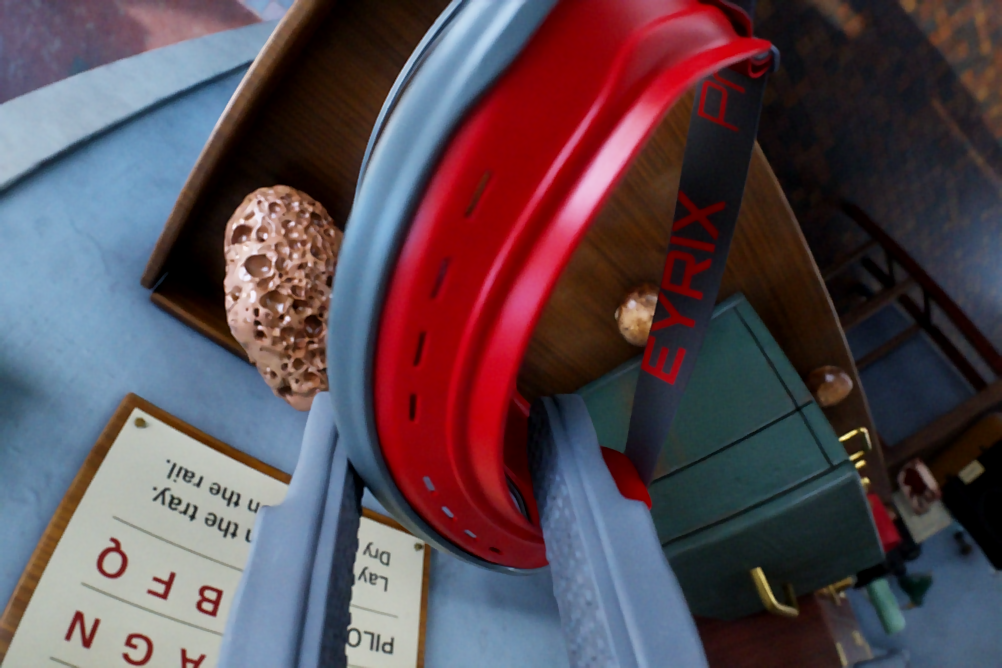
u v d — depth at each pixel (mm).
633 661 53
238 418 306
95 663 146
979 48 899
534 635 376
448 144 52
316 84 239
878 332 1340
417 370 67
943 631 1257
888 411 1180
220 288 332
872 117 1093
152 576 194
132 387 256
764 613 433
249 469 279
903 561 1197
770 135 1160
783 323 358
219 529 239
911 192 1242
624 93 54
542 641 377
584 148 55
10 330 207
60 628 144
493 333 65
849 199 1277
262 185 278
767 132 1155
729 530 234
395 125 52
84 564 171
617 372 381
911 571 1531
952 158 1144
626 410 350
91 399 230
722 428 278
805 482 219
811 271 322
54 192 275
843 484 201
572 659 70
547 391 409
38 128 278
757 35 986
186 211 251
